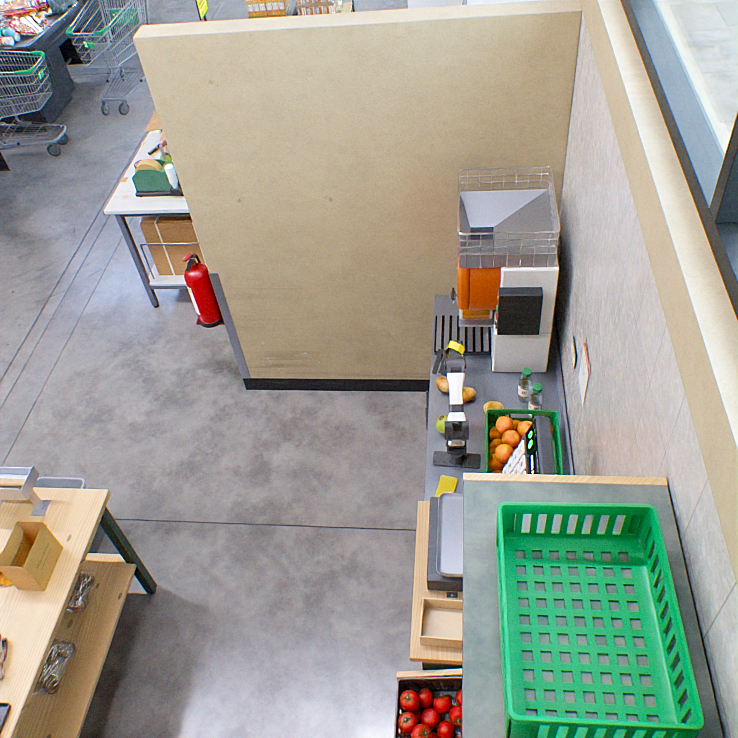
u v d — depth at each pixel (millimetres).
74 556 2886
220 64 3033
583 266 2695
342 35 2895
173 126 3265
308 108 3137
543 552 1469
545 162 3212
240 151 3324
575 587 1417
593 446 2472
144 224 4782
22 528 2836
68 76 7512
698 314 1381
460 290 3075
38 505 3030
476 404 3271
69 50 7623
